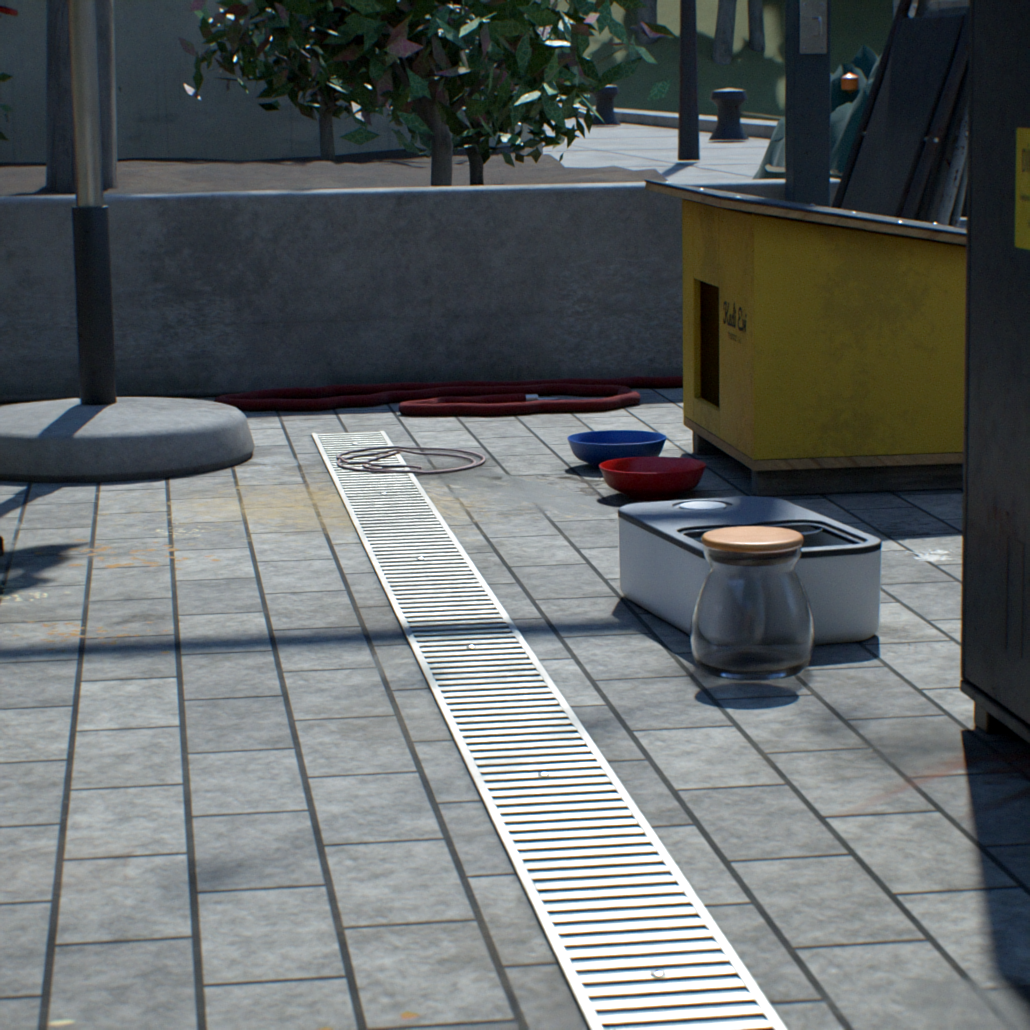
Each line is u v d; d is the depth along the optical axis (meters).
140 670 2.633
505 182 6.797
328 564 3.179
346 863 1.984
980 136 2.247
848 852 1.992
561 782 2.185
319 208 4.781
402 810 2.123
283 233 4.779
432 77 5.508
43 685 2.575
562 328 4.882
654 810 2.112
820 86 4.768
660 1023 1.640
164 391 4.797
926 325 3.593
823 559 2.676
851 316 3.576
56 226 4.719
